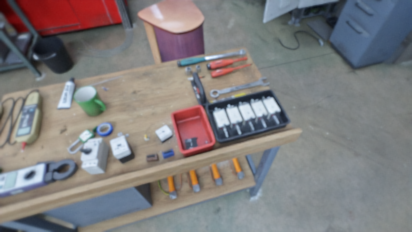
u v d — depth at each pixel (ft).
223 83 3.157
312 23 8.466
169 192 3.905
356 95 6.397
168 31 3.401
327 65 7.159
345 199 4.711
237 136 2.491
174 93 3.062
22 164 2.478
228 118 2.701
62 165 2.390
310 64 7.201
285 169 5.125
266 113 2.631
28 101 2.884
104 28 8.610
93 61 7.475
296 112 6.078
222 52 3.561
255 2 9.566
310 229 4.388
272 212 4.585
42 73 7.172
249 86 3.080
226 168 4.269
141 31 8.449
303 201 4.702
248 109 2.671
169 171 2.358
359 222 4.447
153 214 3.804
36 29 7.689
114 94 3.070
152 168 2.285
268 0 6.846
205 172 4.229
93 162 2.241
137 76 3.271
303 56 7.438
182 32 3.369
